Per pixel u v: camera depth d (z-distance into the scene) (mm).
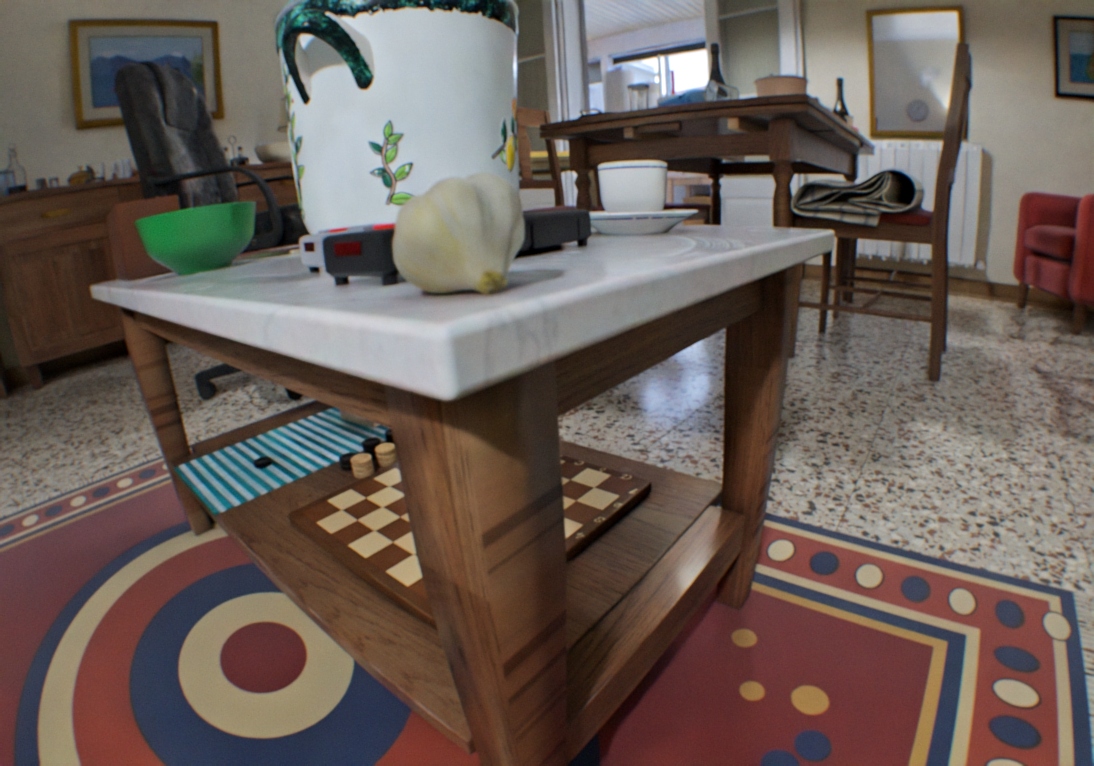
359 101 391
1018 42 2006
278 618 634
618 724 480
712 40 2997
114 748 414
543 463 237
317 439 810
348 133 402
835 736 432
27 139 1819
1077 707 381
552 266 248
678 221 450
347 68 381
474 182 165
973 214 2405
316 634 609
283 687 525
